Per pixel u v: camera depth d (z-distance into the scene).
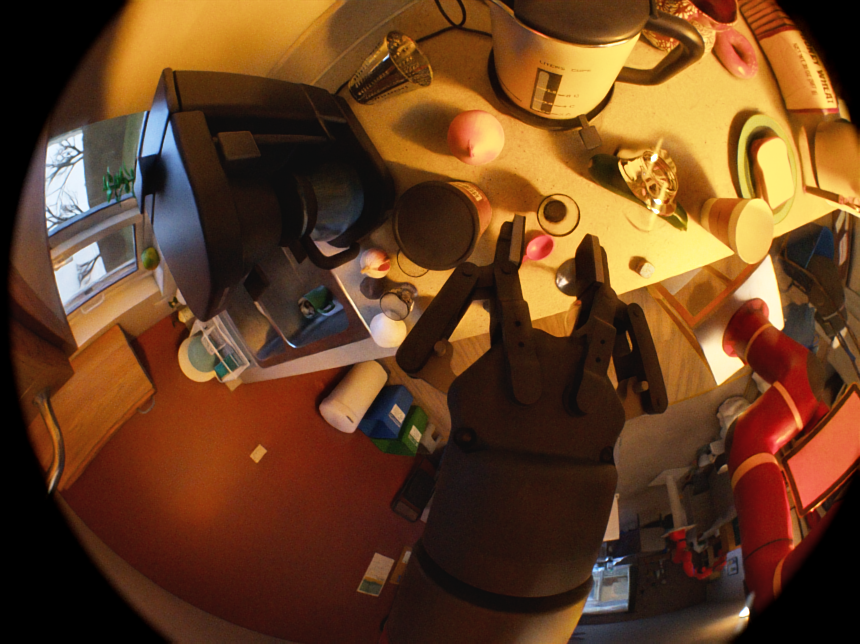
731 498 0.976
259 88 0.173
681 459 1.673
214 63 0.148
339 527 1.372
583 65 0.123
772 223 0.141
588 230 0.342
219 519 0.715
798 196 0.133
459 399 0.093
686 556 0.873
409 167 0.374
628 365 0.108
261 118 0.186
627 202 0.302
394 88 0.265
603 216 0.325
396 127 0.345
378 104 0.331
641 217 0.304
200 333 0.988
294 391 1.577
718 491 1.277
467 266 0.117
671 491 1.654
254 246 0.203
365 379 1.834
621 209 0.311
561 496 0.054
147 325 0.728
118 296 0.421
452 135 0.277
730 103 0.148
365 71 0.245
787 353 0.213
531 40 0.115
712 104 0.168
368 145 0.343
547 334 0.106
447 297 0.111
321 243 0.497
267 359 0.851
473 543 0.054
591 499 0.054
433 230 0.272
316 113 0.257
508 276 0.117
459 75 0.282
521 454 0.078
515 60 0.158
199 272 0.153
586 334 0.106
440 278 0.456
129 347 0.464
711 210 0.228
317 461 1.509
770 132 0.118
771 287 0.328
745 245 0.198
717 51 0.102
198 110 0.111
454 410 0.093
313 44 0.229
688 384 1.304
